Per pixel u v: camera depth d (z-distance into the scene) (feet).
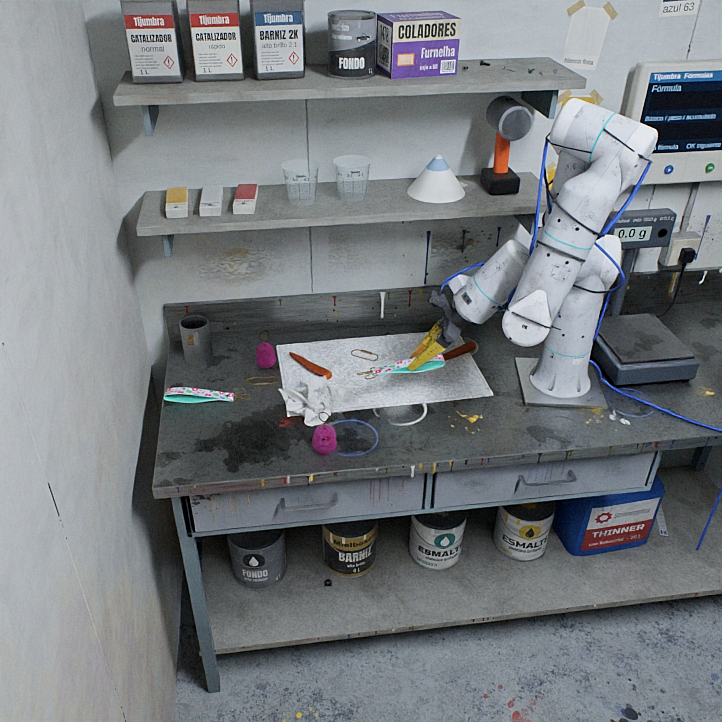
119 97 4.960
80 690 3.882
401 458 5.554
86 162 5.018
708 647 7.480
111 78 5.611
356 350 6.786
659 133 6.213
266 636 6.916
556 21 5.814
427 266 6.936
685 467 8.861
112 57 5.528
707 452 8.630
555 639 7.563
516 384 6.352
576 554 7.686
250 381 6.363
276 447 5.664
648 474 6.155
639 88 5.973
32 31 3.952
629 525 7.550
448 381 6.369
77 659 3.871
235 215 5.698
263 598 7.278
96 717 4.157
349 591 7.346
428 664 7.328
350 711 6.920
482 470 5.817
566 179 4.824
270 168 6.185
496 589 7.362
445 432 5.810
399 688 7.114
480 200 5.945
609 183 4.440
